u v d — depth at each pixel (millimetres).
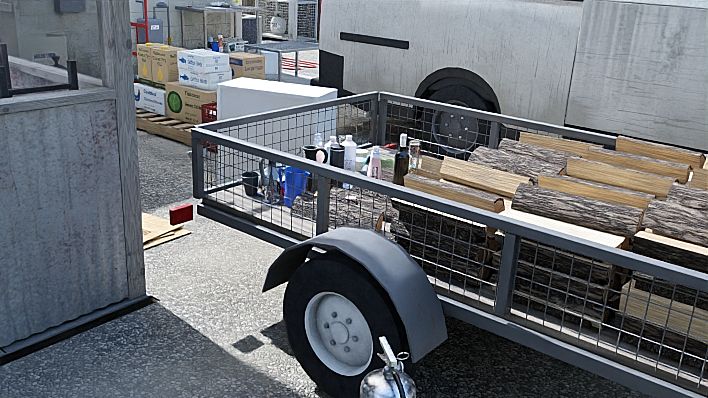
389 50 5843
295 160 2742
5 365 2763
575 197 2313
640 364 2084
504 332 2335
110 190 3071
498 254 2384
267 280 2684
